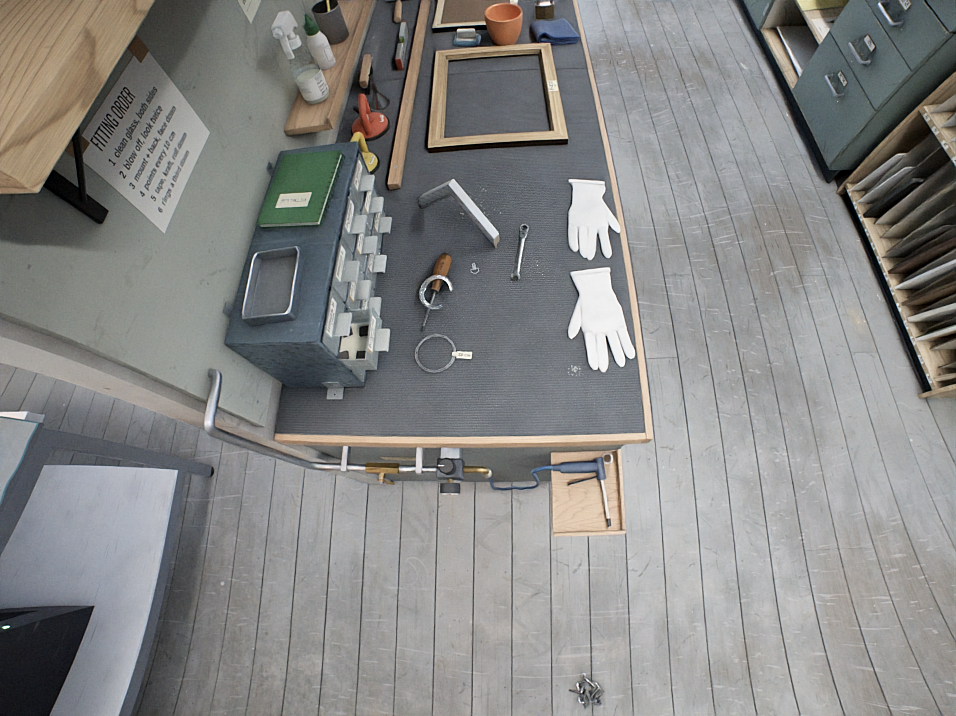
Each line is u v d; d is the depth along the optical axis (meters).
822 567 1.446
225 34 0.676
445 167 1.127
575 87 1.222
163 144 0.556
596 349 0.897
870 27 1.721
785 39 2.377
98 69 0.260
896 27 1.614
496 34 1.279
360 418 0.886
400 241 1.045
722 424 1.691
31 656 1.213
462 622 1.493
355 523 1.659
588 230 1.007
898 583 1.406
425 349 0.933
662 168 2.214
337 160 0.825
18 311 0.383
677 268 1.977
